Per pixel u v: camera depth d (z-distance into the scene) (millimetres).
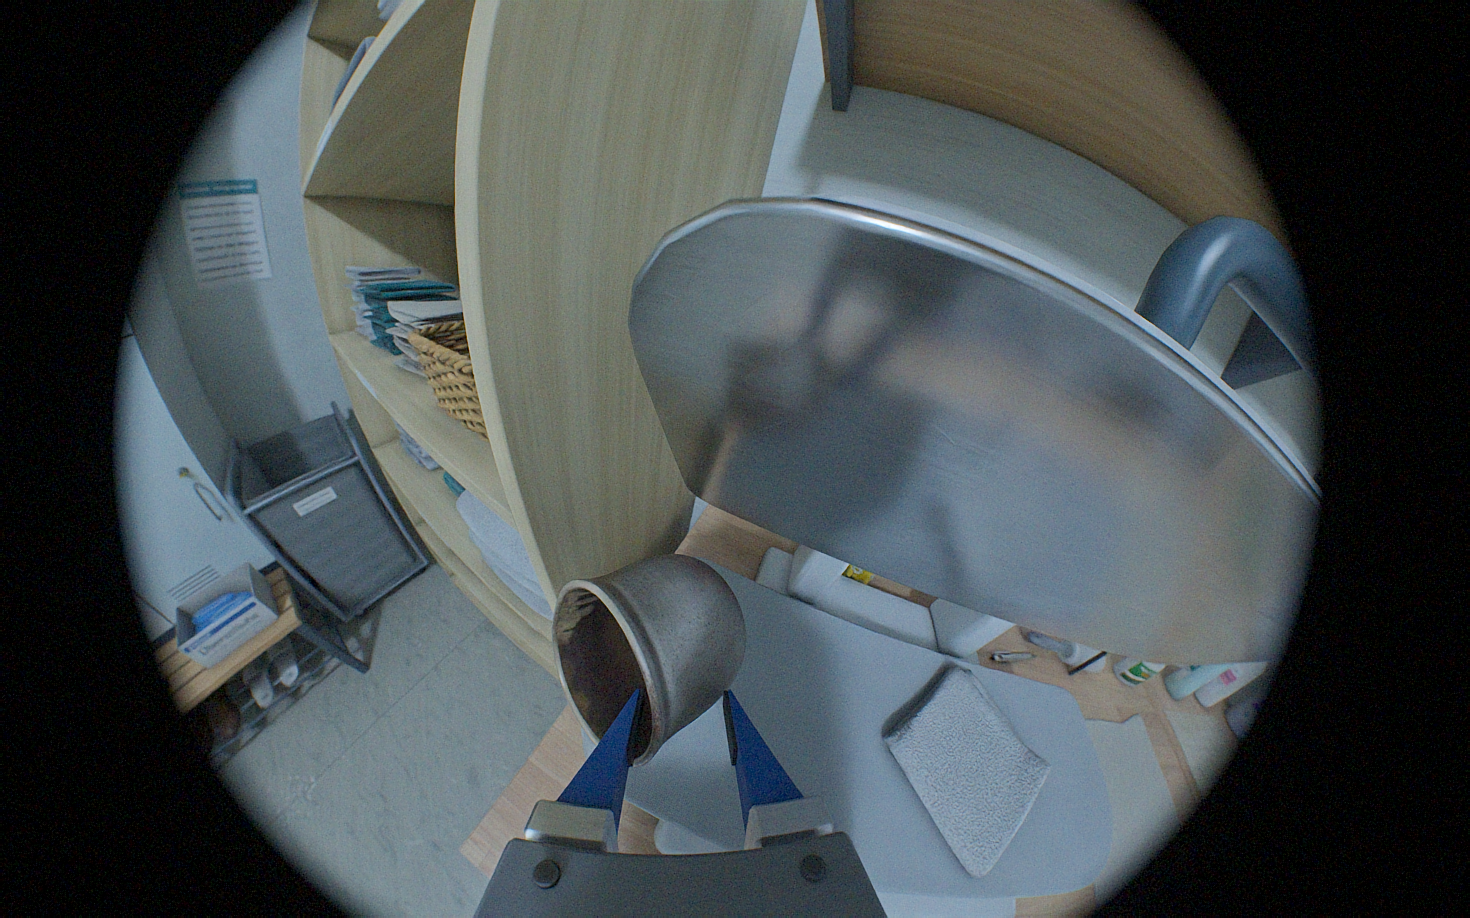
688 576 132
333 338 385
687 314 74
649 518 402
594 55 81
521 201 97
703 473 184
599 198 133
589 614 140
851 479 108
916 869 87
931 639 334
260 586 323
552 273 130
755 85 200
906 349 54
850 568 450
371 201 364
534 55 63
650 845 148
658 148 150
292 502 452
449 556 708
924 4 96
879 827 119
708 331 76
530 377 143
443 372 215
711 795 138
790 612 288
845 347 61
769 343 71
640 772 144
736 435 120
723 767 156
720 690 109
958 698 199
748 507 205
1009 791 116
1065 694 195
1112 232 175
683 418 129
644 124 130
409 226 470
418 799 357
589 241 141
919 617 366
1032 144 180
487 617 925
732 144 220
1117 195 153
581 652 131
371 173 238
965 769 141
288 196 357
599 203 135
